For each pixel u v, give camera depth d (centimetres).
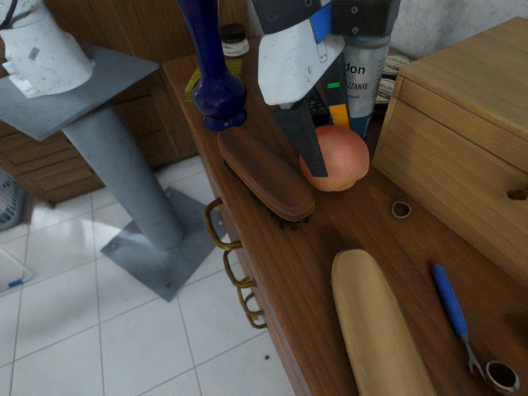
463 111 24.5
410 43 55.7
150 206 106.0
